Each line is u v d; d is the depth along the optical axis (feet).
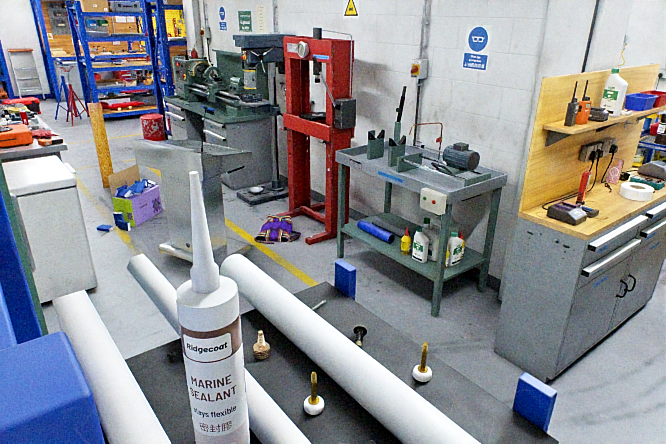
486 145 10.531
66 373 0.598
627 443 7.313
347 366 1.835
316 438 1.697
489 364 8.908
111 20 34.240
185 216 11.567
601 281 8.253
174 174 11.246
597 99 8.381
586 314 8.334
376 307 10.564
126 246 13.070
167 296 2.311
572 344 8.392
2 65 30.051
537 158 7.749
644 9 19.827
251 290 2.351
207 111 17.513
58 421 0.553
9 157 11.306
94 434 0.588
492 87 10.073
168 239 13.503
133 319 10.024
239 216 15.072
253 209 15.615
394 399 1.669
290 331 2.095
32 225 9.680
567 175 8.622
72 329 2.023
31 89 32.849
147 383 1.932
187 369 1.306
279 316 2.165
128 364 2.033
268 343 2.175
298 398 1.870
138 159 11.271
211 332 1.229
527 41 9.241
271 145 16.246
